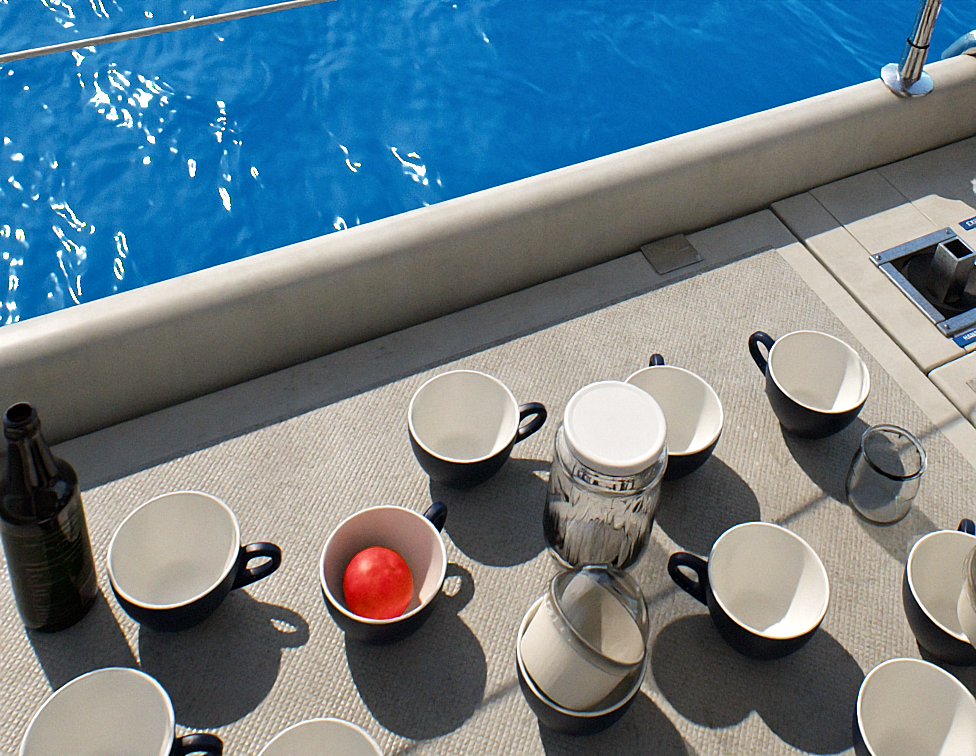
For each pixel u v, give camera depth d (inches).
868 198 58.65
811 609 38.60
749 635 36.52
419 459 41.26
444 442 43.75
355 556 37.87
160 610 35.07
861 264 54.64
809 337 47.10
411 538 39.02
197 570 38.68
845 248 55.43
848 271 54.17
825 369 47.39
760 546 39.96
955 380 49.41
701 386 44.40
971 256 53.00
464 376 43.61
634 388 39.31
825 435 44.88
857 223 57.00
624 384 39.40
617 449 37.27
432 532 38.25
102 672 33.37
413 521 38.73
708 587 37.75
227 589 36.58
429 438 43.37
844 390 46.76
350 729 32.87
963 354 50.82
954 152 62.55
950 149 62.73
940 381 49.34
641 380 44.62
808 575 39.14
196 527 38.79
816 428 44.36
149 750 33.73
